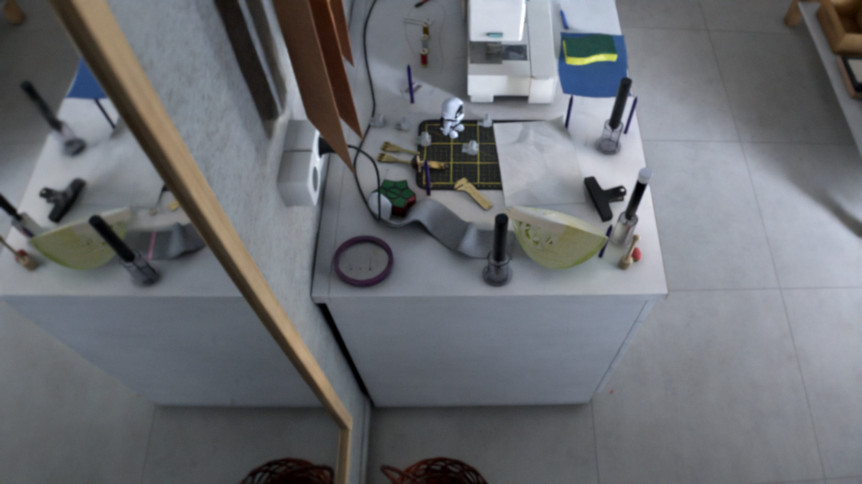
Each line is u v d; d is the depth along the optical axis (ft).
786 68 8.427
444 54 4.833
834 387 6.170
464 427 5.807
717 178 7.406
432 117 4.510
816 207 7.276
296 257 3.473
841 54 7.959
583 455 5.731
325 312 4.173
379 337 4.371
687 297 6.601
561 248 3.813
